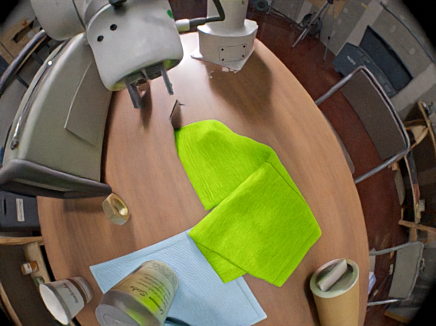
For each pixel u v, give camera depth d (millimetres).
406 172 867
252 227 188
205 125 221
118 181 215
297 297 163
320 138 237
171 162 223
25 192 100
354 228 190
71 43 102
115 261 178
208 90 259
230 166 206
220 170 210
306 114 250
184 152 222
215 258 181
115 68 73
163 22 70
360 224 191
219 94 256
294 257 180
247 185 187
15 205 410
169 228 198
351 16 695
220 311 160
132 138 234
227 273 175
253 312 158
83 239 186
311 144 233
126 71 77
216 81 265
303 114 249
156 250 187
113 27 55
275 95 259
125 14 54
